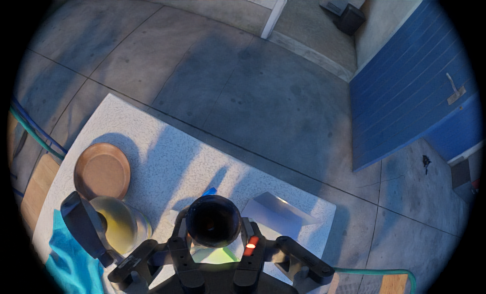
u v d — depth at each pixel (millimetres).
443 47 737
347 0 2290
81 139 410
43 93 1066
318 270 107
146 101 1297
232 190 468
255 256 120
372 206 1425
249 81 1578
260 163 1333
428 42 877
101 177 391
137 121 471
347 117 1717
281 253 144
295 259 124
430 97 863
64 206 149
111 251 165
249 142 1372
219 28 1763
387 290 464
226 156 497
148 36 1530
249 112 1464
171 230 397
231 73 1567
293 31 2042
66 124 1063
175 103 1347
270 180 501
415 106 989
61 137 1020
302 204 496
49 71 1145
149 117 484
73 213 146
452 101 678
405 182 1640
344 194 1401
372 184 1508
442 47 747
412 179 1691
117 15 1563
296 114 1567
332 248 1211
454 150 1879
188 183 448
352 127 1671
